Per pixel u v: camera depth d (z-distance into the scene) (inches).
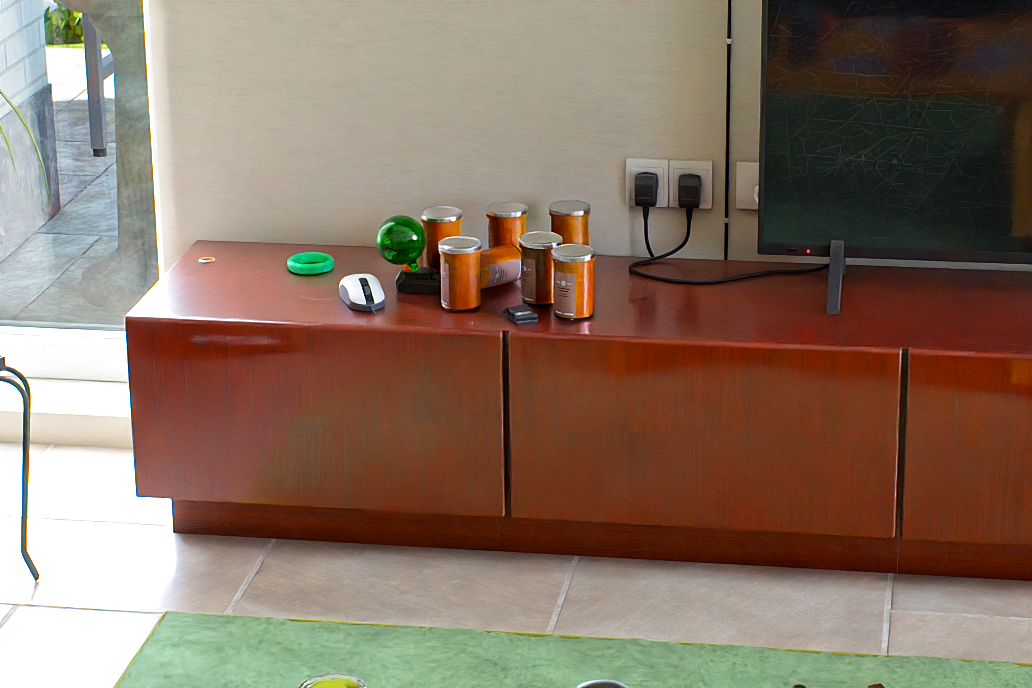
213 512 170.13
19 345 191.25
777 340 157.26
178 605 160.75
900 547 163.09
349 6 172.04
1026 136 159.95
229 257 174.09
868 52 159.85
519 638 155.03
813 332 158.53
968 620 157.33
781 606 159.50
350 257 173.74
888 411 156.52
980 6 157.83
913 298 164.29
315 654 153.38
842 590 161.53
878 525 159.00
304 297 166.04
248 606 160.53
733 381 157.51
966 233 162.54
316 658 152.77
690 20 168.62
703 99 170.18
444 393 160.85
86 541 170.05
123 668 152.80
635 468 160.39
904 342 156.64
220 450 164.61
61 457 183.79
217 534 170.61
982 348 155.47
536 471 161.54
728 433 158.65
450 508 163.31
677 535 165.30
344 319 161.93
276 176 176.75
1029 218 161.58
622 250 174.44
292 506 169.06
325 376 161.78
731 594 161.20
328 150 175.54
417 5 171.27
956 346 155.85
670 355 157.63
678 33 169.03
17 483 179.52
